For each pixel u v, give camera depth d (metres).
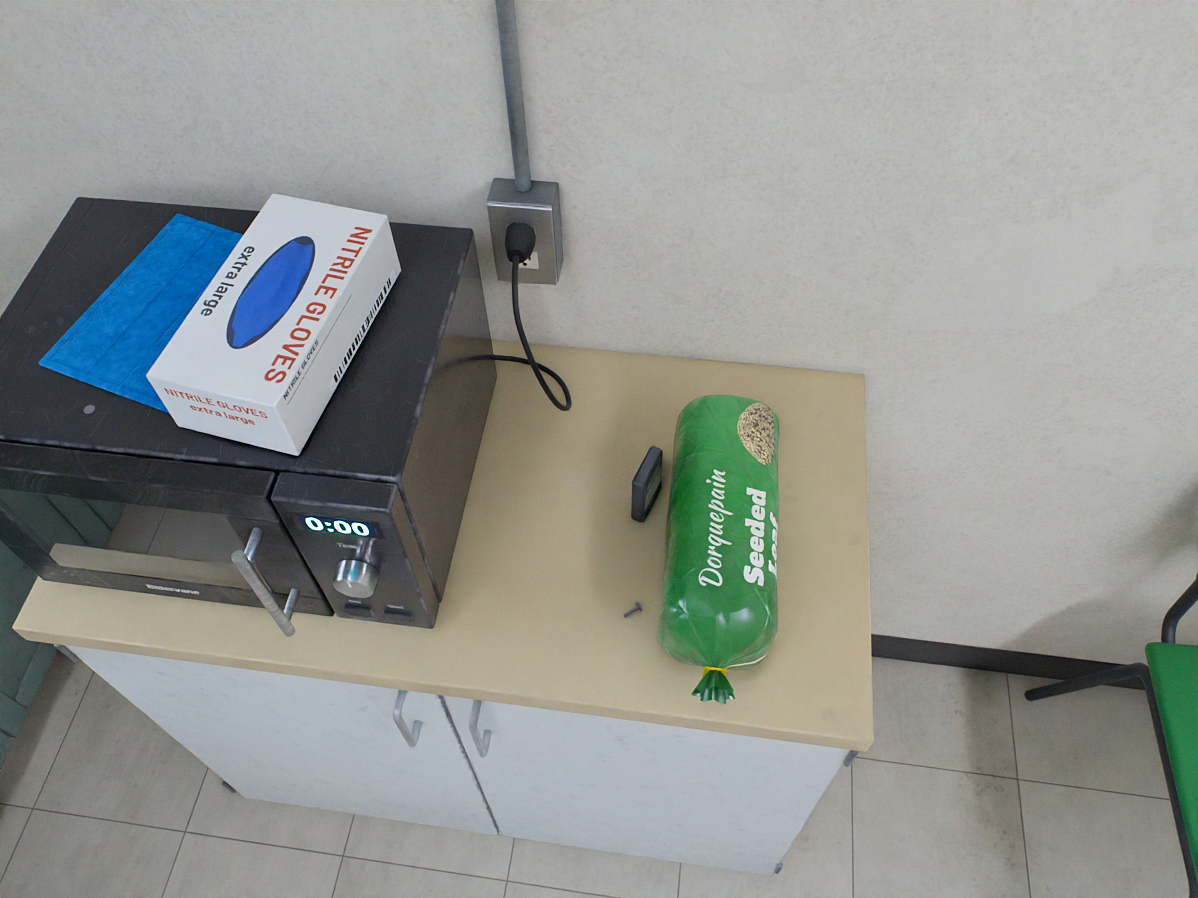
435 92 0.998
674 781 1.284
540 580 1.105
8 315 0.994
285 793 1.680
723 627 0.947
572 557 1.121
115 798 1.845
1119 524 1.458
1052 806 1.789
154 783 1.859
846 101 0.938
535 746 1.245
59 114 1.095
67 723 1.931
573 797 1.425
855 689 1.023
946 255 1.078
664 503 1.158
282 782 1.615
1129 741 1.852
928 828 1.774
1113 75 0.877
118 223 1.067
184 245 1.038
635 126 0.997
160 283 1.007
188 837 1.801
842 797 1.809
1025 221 1.024
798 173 1.015
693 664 1.001
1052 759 1.837
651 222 1.100
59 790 1.857
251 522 0.906
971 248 1.064
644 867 1.750
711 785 1.274
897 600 1.756
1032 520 1.483
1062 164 0.961
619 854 1.763
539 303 1.240
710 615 0.946
